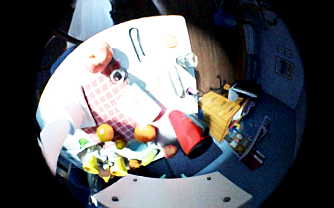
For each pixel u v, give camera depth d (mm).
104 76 203
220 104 1104
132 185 55
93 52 114
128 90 236
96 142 231
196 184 59
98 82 200
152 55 244
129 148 363
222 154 950
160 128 389
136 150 372
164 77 295
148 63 251
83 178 373
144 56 235
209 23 923
